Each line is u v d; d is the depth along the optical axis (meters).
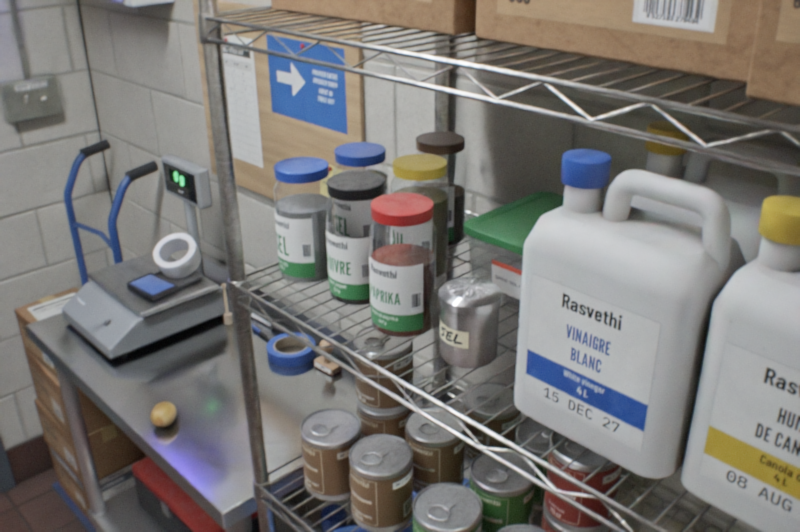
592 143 1.179
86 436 2.116
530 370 0.813
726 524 1.211
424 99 1.406
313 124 1.645
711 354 0.668
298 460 1.493
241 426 1.589
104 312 1.880
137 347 1.834
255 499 1.327
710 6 0.614
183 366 1.791
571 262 0.732
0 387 2.539
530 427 1.268
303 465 1.401
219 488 1.422
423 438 1.244
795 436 0.627
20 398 2.600
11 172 2.358
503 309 1.429
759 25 0.550
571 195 0.764
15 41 2.250
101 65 2.355
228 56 1.801
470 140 1.356
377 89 1.488
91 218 2.588
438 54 0.735
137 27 2.112
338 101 1.561
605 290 0.711
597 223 0.743
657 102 0.574
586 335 0.743
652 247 0.694
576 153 0.765
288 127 1.715
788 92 0.550
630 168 1.144
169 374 1.762
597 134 1.168
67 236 2.548
